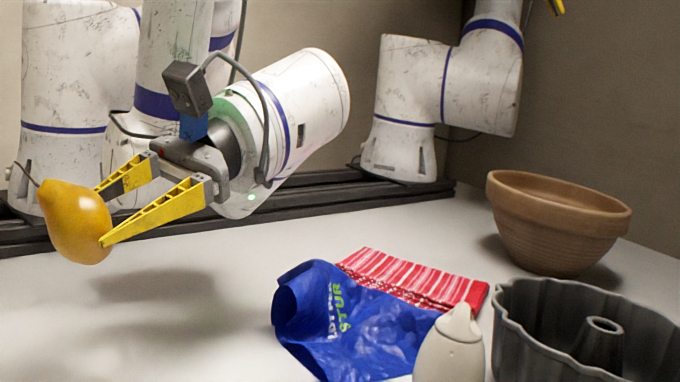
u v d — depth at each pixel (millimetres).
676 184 1407
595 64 1602
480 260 1043
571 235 892
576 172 1702
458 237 1167
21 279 897
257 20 1613
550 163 1785
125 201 759
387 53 1378
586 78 1636
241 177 677
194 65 609
